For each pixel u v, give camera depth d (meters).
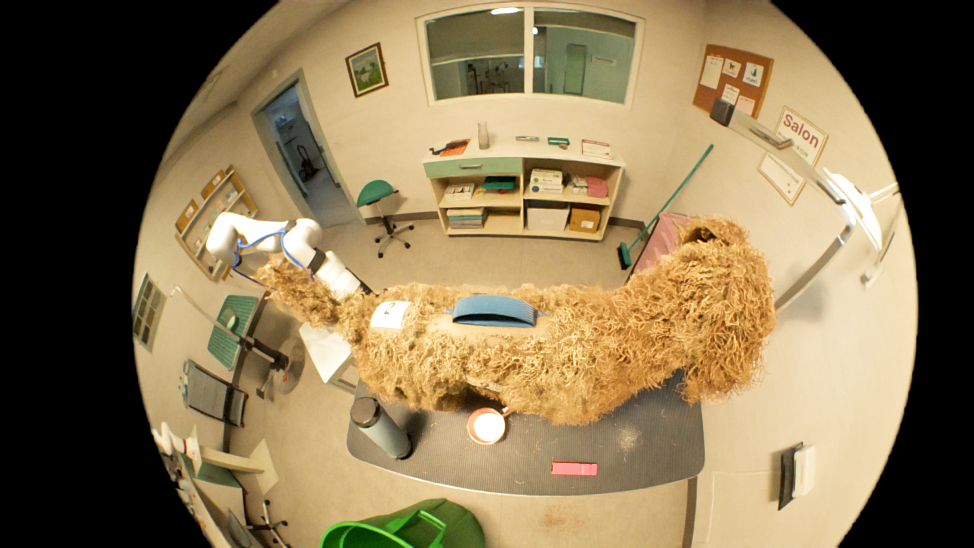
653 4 0.436
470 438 0.599
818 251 0.410
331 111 1.139
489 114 1.433
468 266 2.016
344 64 0.791
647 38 0.723
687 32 0.547
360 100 1.145
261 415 1.162
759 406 0.709
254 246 0.273
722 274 0.162
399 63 0.951
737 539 0.443
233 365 0.661
